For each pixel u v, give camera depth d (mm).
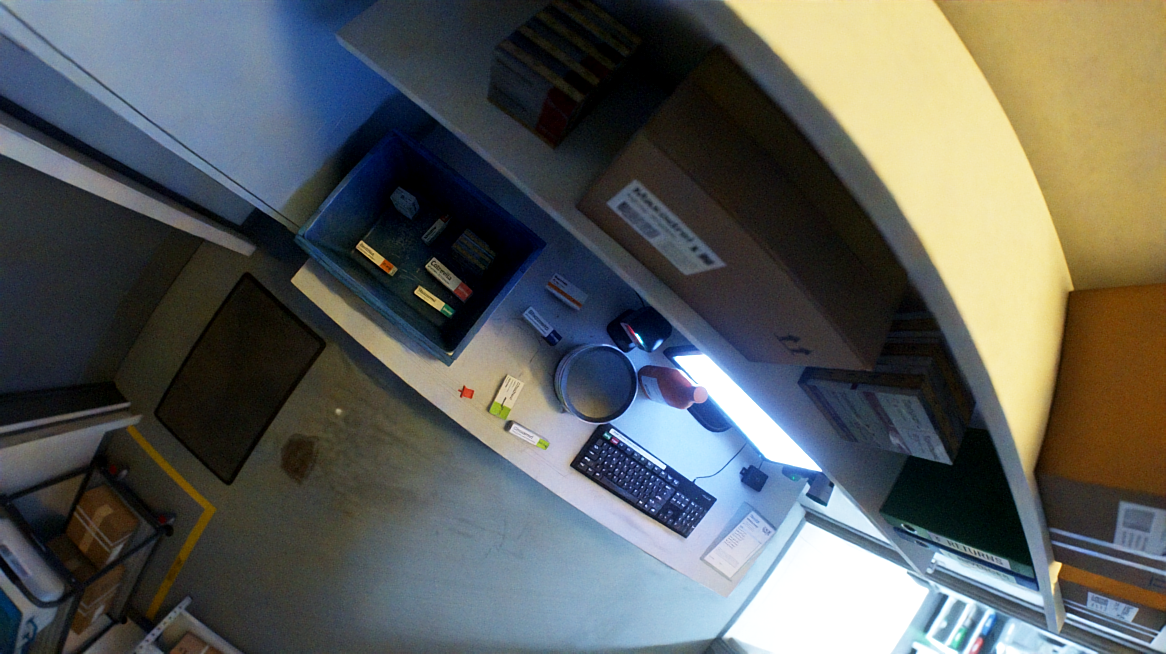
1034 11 146
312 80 486
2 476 667
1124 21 93
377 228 890
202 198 1159
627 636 1956
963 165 184
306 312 1630
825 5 156
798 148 318
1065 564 245
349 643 1583
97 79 201
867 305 334
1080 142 179
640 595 1982
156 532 1193
